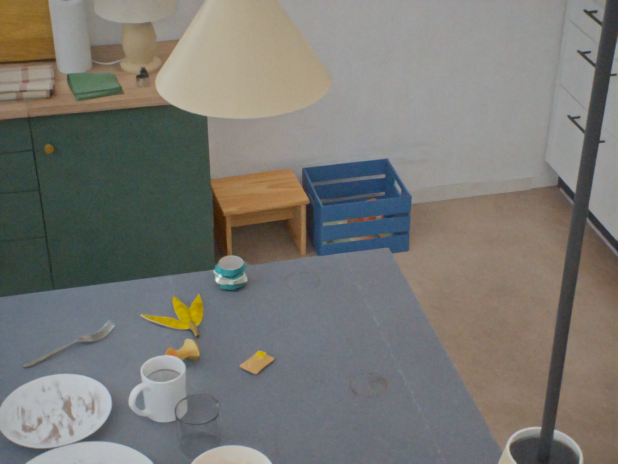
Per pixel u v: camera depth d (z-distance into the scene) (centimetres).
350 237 414.4
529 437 71.3
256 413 209.7
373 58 417.1
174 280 246.3
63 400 212.0
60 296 241.2
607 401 353.0
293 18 401.6
